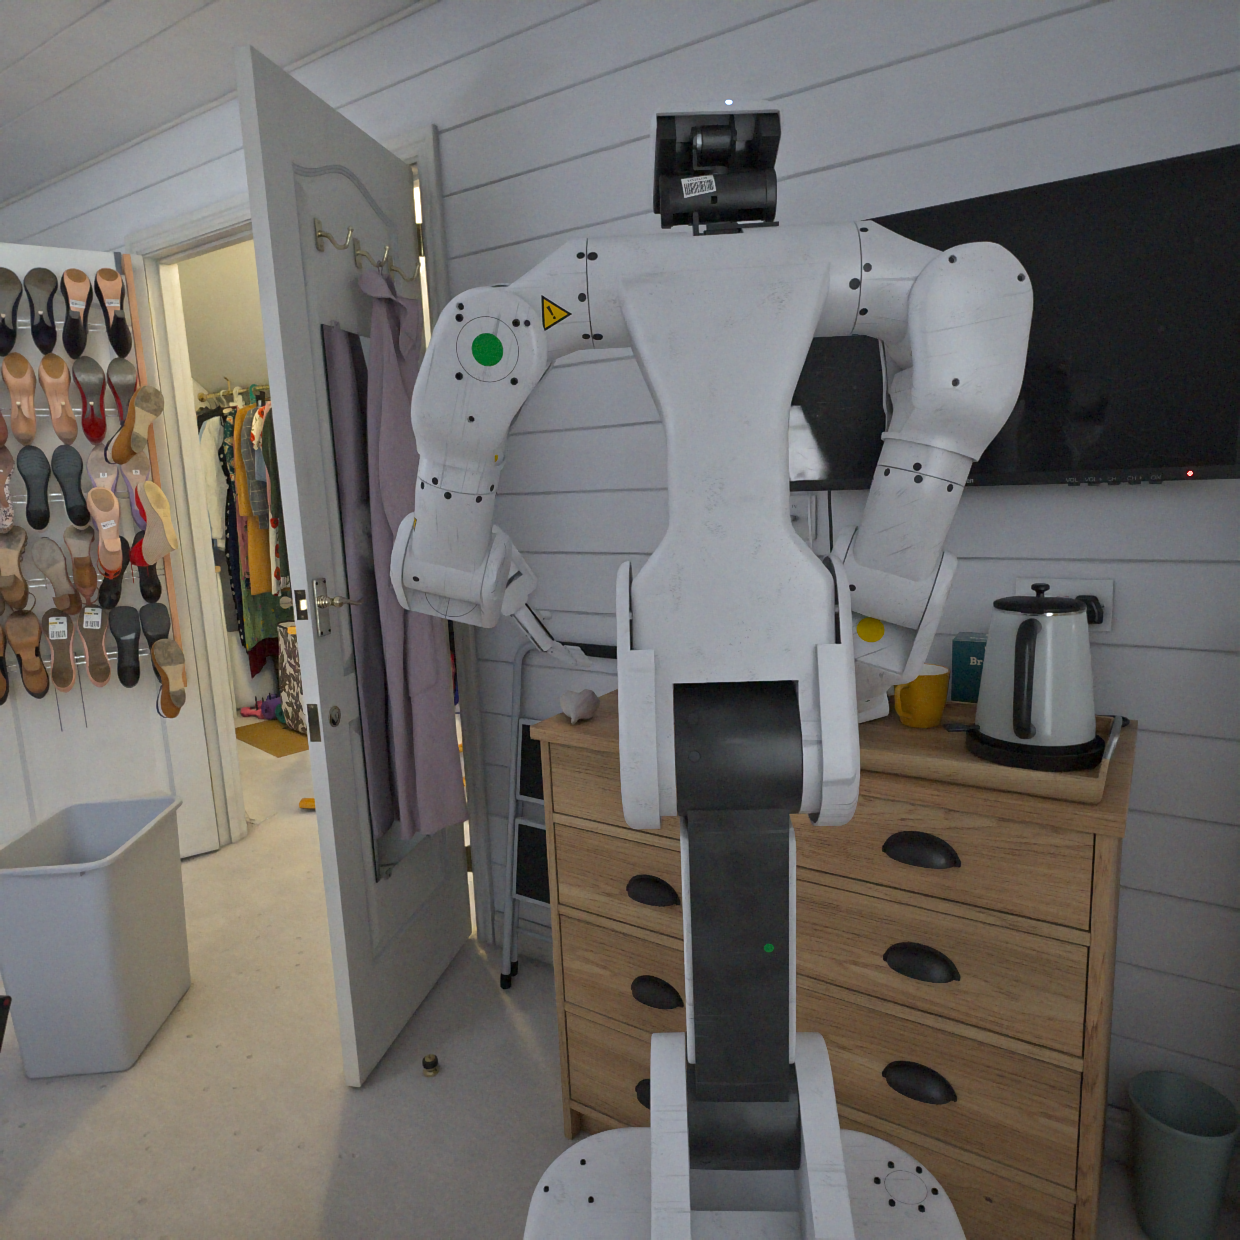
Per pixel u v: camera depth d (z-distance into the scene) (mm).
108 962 1802
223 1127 1678
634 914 1434
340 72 2103
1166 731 1368
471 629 2158
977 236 1274
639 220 1727
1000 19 1332
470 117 1912
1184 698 1347
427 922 2068
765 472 774
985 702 1202
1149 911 1424
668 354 774
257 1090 1778
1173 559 1324
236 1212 1478
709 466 776
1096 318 1209
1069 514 1392
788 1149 872
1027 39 1317
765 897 821
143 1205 1501
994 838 1089
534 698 2093
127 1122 1703
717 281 768
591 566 1933
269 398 4826
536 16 1779
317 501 1615
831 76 1481
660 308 772
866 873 1193
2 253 2452
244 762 3950
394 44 1996
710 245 773
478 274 1972
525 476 1995
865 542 854
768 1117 873
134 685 2644
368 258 1757
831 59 1477
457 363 791
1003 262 738
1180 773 1367
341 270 1707
